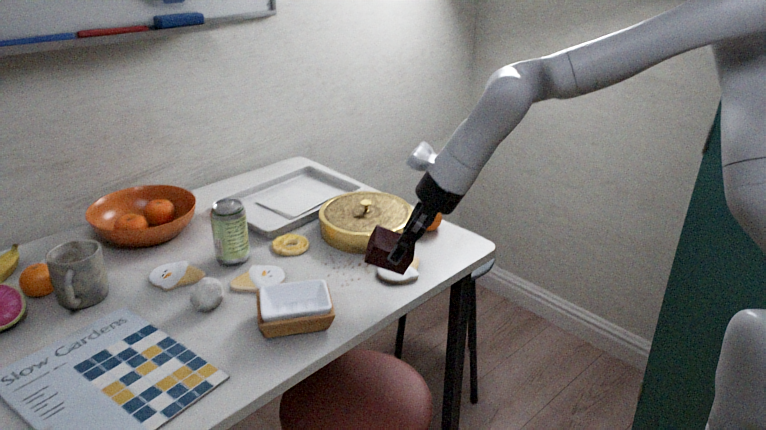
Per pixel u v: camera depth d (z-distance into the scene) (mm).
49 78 1218
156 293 1101
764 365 727
